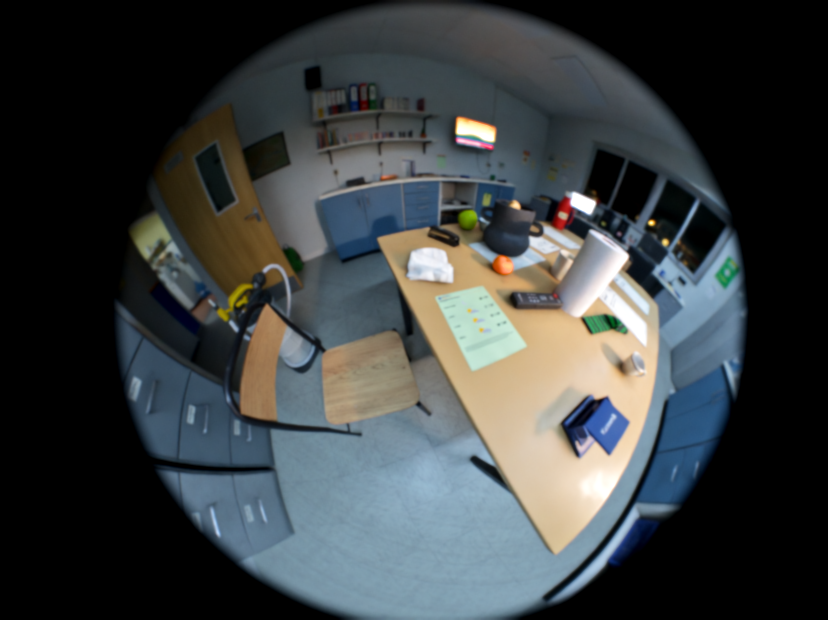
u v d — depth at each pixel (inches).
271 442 23.35
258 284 24.26
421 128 51.67
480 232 27.70
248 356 9.91
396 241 24.47
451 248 22.93
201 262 23.20
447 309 15.22
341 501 18.35
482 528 15.22
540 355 12.00
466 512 18.43
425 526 16.34
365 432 30.25
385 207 61.58
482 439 8.50
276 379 35.44
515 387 10.43
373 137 45.66
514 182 95.46
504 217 18.09
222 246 27.65
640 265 33.74
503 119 53.52
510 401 9.79
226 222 24.44
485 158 75.01
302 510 13.97
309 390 35.16
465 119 48.08
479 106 45.53
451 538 14.06
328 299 57.58
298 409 31.23
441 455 27.65
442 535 14.70
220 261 29.69
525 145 70.86
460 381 10.92
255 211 30.03
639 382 8.46
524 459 7.05
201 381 11.22
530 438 7.92
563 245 28.41
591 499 3.54
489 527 15.17
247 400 7.69
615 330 13.14
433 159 67.87
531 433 8.14
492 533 13.94
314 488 18.95
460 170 77.94
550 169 81.87
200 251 21.10
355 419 18.19
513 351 12.34
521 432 8.29
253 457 15.05
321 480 20.78
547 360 11.65
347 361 23.76
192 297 49.86
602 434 5.31
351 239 65.38
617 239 50.36
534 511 4.42
